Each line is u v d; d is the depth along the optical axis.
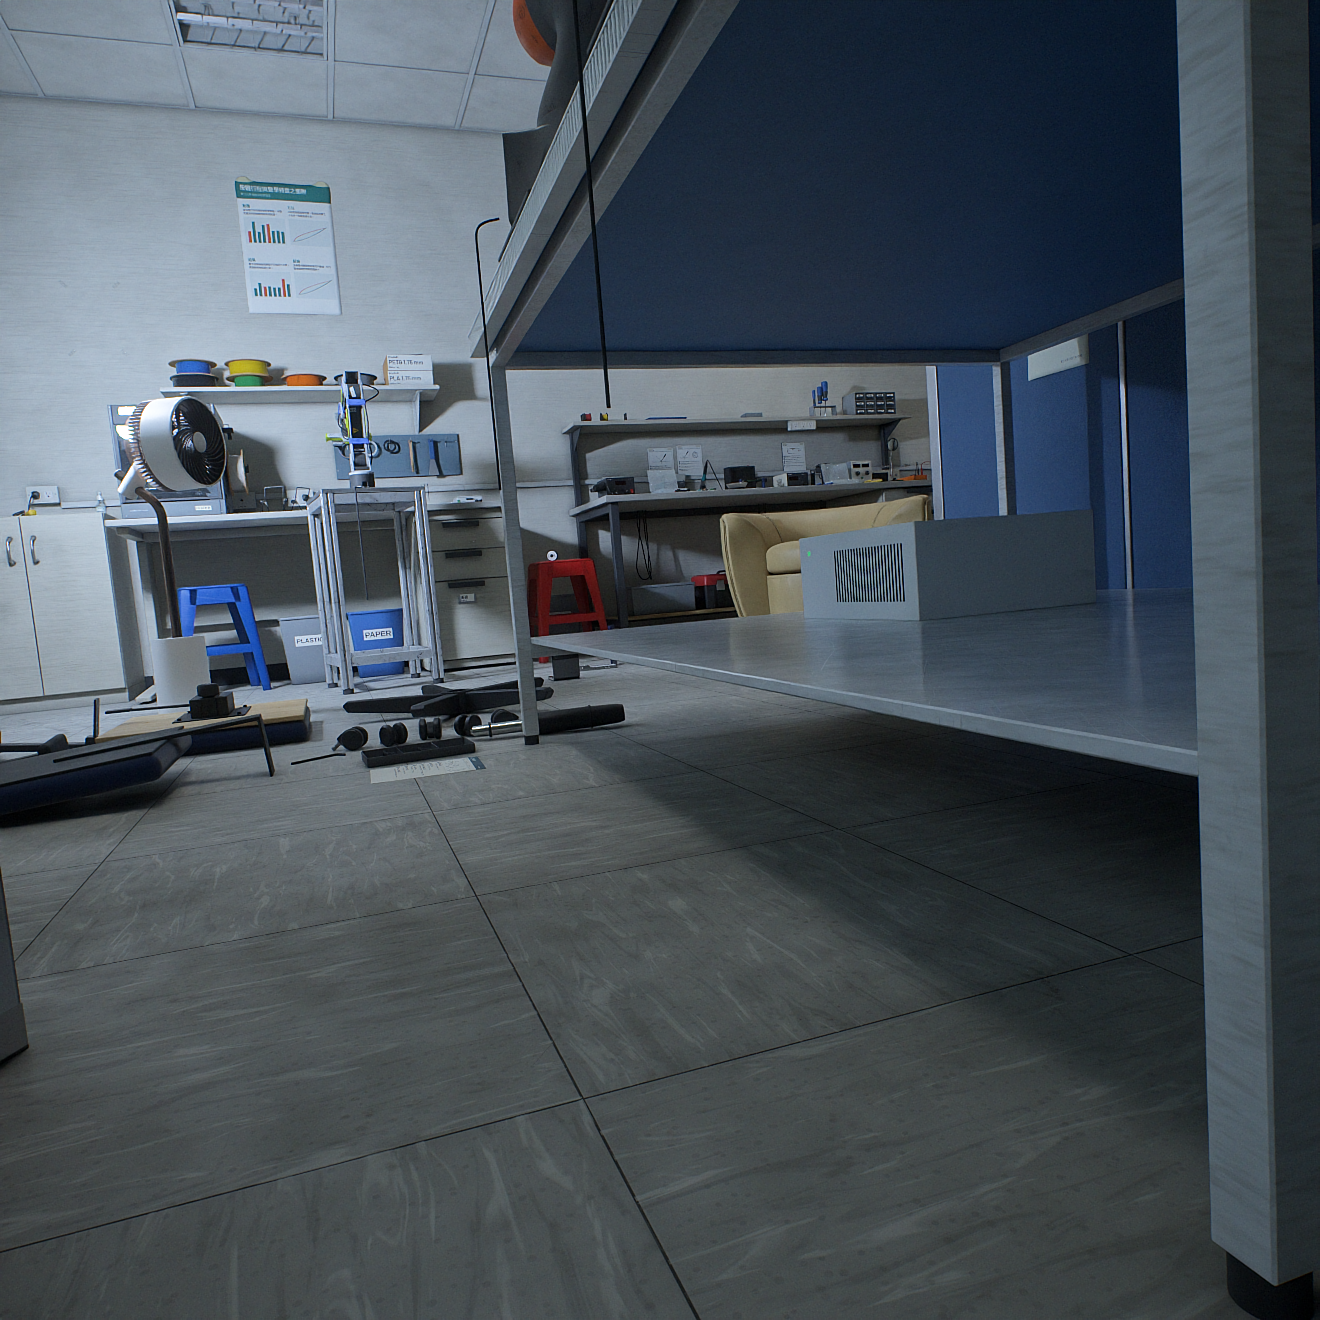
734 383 5.269
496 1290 0.440
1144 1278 0.416
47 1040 0.749
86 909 1.090
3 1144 0.601
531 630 4.598
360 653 3.900
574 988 0.766
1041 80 1.000
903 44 0.909
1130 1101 0.548
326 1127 0.591
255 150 4.406
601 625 4.382
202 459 2.815
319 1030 0.727
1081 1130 0.525
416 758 1.919
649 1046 0.660
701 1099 0.587
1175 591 1.753
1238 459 0.355
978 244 1.510
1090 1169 0.491
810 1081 0.598
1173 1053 0.596
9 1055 0.721
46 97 4.119
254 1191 0.531
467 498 4.641
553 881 1.052
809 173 1.187
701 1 0.768
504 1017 0.724
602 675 3.443
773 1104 0.575
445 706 2.511
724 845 1.138
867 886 0.952
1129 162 1.234
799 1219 0.472
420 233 4.670
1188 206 0.364
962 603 1.523
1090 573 1.597
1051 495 2.465
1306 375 0.353
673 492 4.450
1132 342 2.175
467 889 1.049
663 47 0.857
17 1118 0.632
